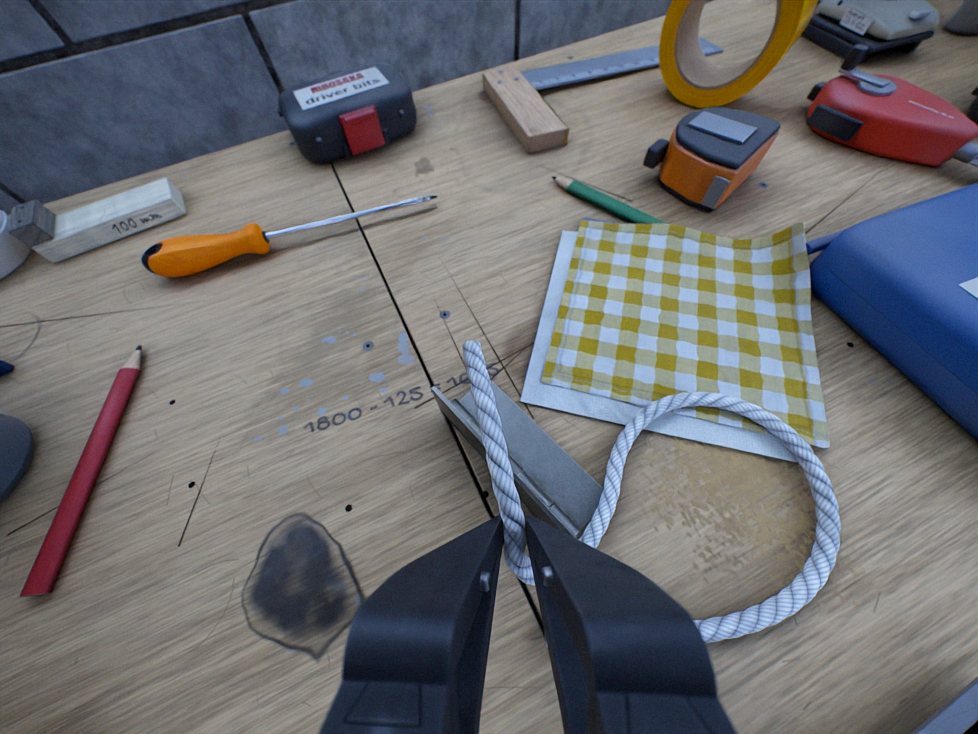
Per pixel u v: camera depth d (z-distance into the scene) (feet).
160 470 0.687
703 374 0.685
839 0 1.227
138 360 0.802
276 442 0.697
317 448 0.685
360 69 1.180
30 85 1.510
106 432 0.712
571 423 0.672
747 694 0.471
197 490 0.662
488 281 0.862
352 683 0.193
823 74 1.208
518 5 2.014
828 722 0.453
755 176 0.978
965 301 0.581
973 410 0.583
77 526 0.637
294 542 0.604
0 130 1.573
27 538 0.642
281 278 0.920
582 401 0.682
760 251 0.818
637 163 1.045
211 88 1.748
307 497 0.641
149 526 0.636
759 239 0.827
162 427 0.732
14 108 1.541
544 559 0.312
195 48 1.623
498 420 0.413
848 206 0.896
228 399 0.753
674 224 0.910
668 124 1.131
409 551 0.585
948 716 0.424
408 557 0.581
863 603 0.509
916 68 1.184
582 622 0.198
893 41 1.164
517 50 2.192
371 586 0.565
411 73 2.049
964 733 0.416
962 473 0.581
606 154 1.078
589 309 0.781
